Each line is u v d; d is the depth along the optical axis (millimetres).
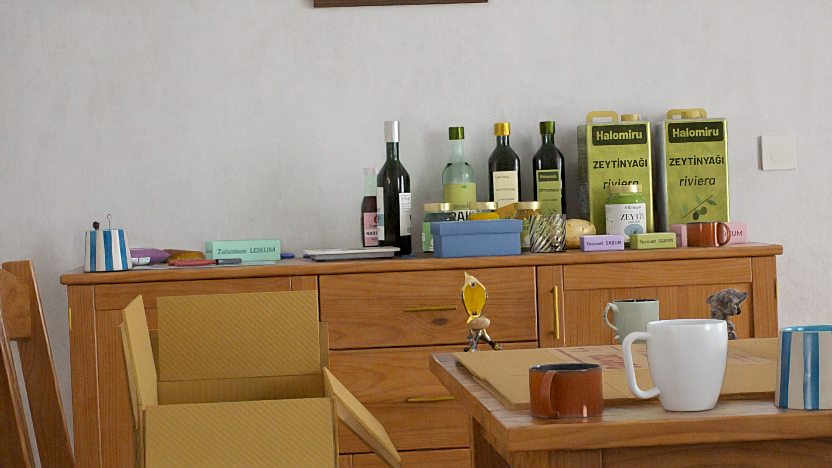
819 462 2082
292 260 4158
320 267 3925
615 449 2062
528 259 3962
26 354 2769
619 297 4000
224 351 2304
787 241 4461
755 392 2155
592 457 2048
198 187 4338
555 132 4321
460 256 3985
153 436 1982
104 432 3915
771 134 4450
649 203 4277
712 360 2045
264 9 4340
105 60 4312
